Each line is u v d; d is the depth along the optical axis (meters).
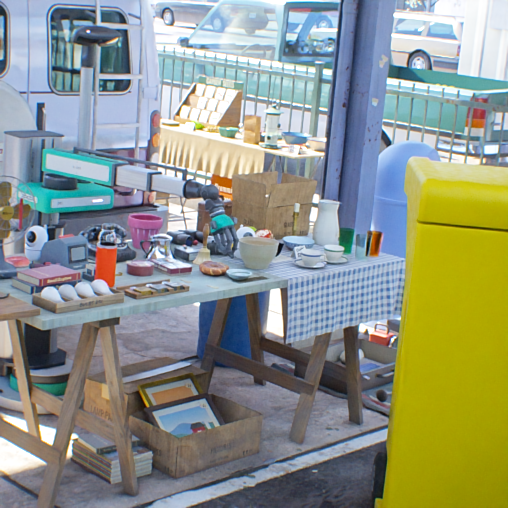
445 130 9.860
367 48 6.291
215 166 8.472
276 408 5.399
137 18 6.369
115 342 4.123
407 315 3.833
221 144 8.426
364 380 5.696
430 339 3.829
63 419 4.082
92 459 4.520
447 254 3.771
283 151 8.139
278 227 5.293
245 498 4.428
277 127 8.190
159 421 4.730
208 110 9.046
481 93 9.687
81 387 4.057
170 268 4.487
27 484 4.385
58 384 5.167
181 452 4.533
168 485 4.484
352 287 4.913
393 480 3.934
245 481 4.581
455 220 3.747
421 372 3.853
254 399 5.490
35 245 4.531
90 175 4.885
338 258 4.948
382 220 6.701
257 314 5.535
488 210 3.735
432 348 3.835
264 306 5.891
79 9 6.176
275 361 6.070
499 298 3.790
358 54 6.337
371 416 5.404
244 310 5.820
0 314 3.740
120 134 6.522
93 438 4.570
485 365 3.837
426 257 3.776
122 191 6.623
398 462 3.919
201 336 5.953
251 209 5.278
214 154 8.480
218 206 4.573
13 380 5.199
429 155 6.693
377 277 5.021
